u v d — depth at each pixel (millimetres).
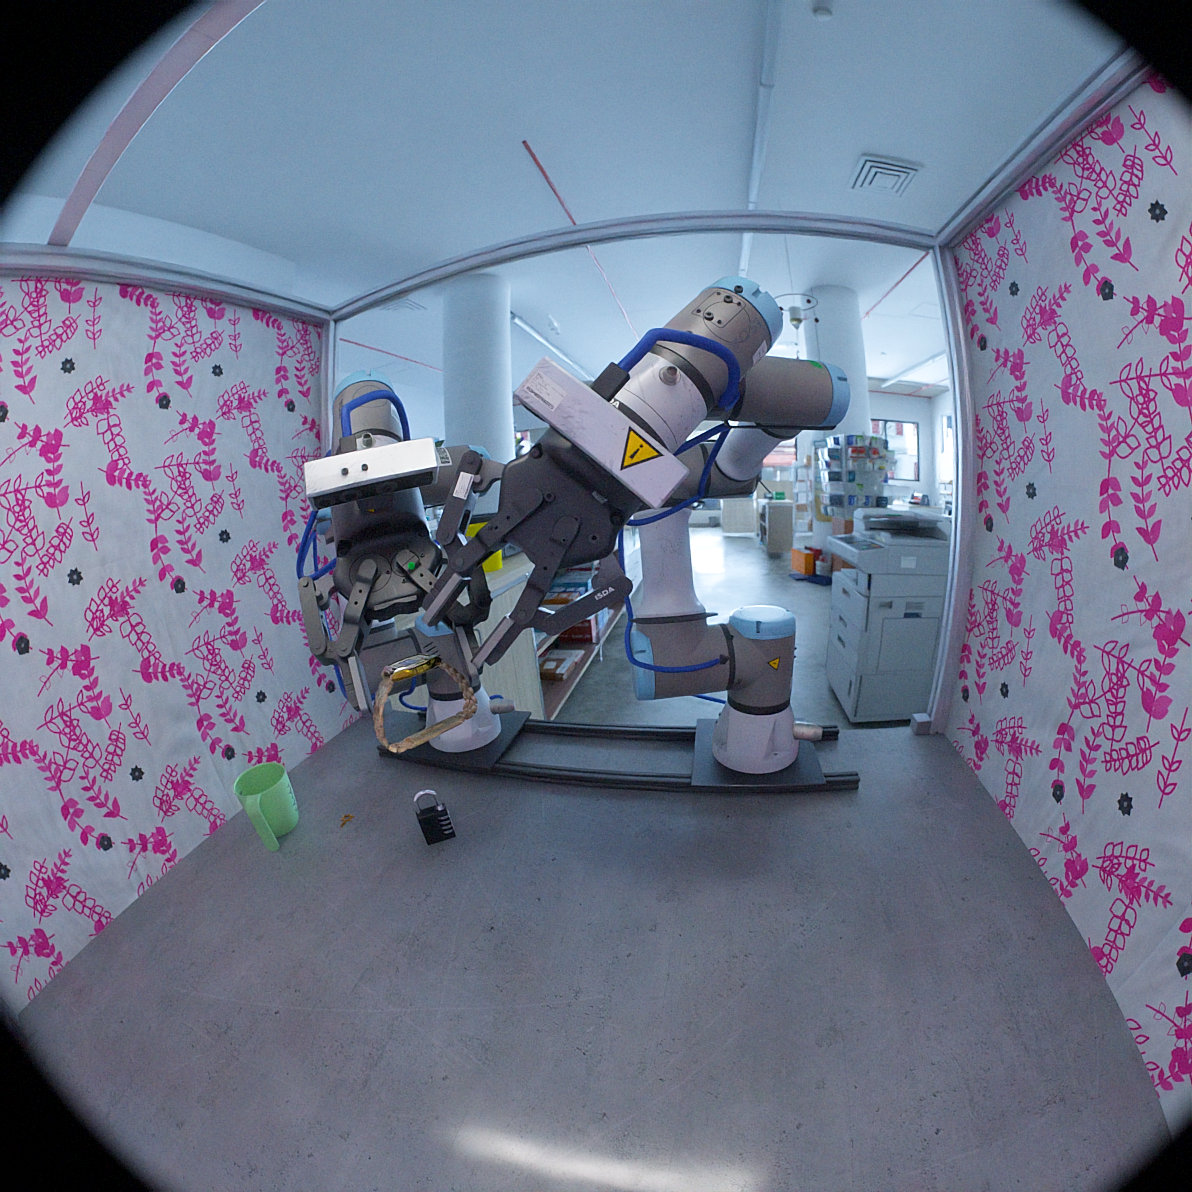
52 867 138
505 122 1823
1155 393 169
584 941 359
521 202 2970
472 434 4893
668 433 251
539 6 788
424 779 620
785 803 543
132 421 293
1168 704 186
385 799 564
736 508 10099
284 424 581
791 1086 195
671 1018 274
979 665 540
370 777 614
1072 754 314
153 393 315
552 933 368
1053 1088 96
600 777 601
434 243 3390
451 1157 134
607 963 334
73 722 225
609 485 240
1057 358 292
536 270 4499
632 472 201
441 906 390
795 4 700
